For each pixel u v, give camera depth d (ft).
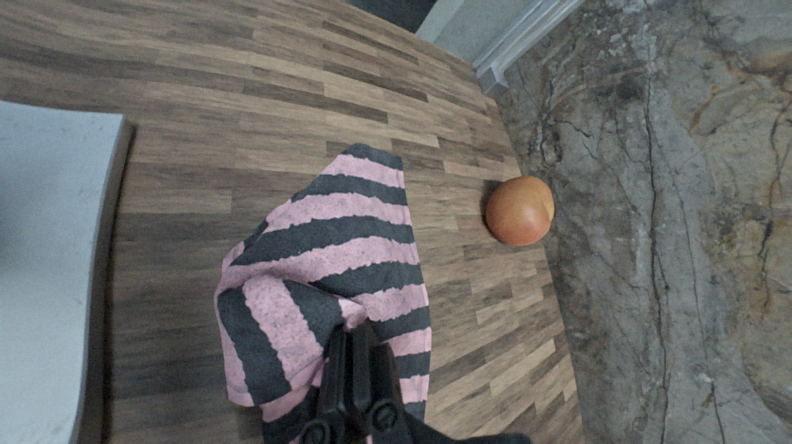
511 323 0.869
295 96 0.687
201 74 0.551
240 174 0.540
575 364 0.997
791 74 0.458
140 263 0.384
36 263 0.258
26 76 0.336
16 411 0.218
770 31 0.479
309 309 0.359
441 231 0.825
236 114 0.575
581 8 0.950
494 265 0.919
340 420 0.249
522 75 1.257
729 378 0.534
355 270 0.480
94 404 0.262
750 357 0.504
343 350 0.321
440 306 0.724
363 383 0.263
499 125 1.338
